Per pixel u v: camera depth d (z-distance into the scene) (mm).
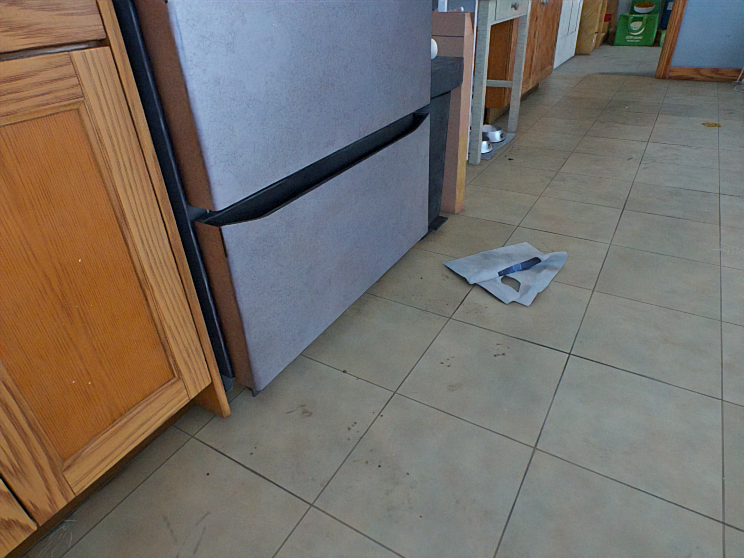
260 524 813
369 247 1208
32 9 545
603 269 1442
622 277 1401
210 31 659
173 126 705
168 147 736
